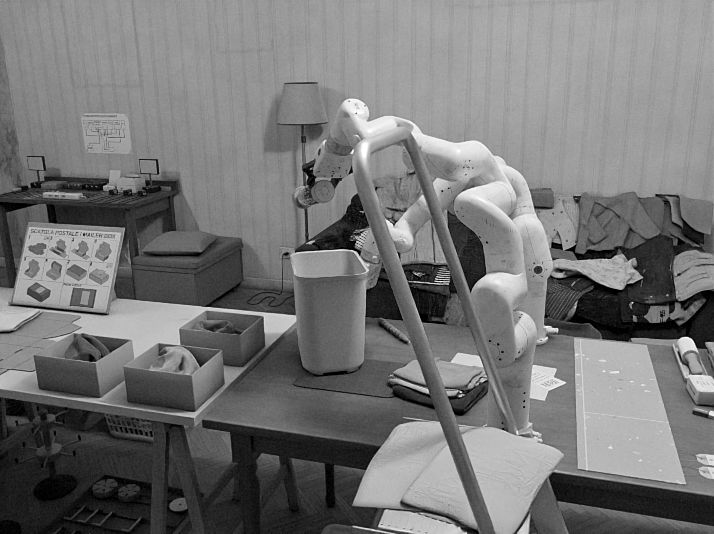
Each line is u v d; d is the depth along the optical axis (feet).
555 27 12.997
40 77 16.732
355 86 14.470
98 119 16.580
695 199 12.351
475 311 4.136
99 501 8.444
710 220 12.256
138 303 8.317
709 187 12.997
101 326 7.584
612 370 6.273
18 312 7.979
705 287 10.495
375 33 14.030
